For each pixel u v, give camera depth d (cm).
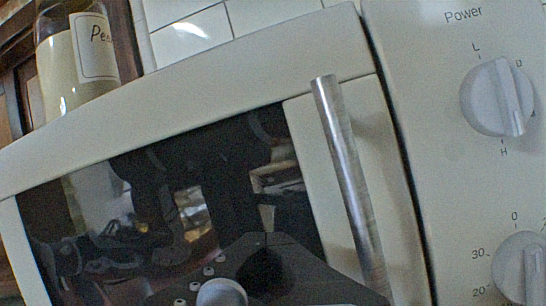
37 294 28.3
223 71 22.1
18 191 27.5
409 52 19.6
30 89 89.2
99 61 33.2
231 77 22.0
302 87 21.1
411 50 19.5
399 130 20.9
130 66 66.3
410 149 20.1
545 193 18.2
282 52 21.2
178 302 12.0
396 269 20.8
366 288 13.5
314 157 21.3
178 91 22.9
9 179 27.7
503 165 18.8
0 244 95.6
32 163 26.7
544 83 17.7
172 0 64.1
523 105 16.3
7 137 90.4
